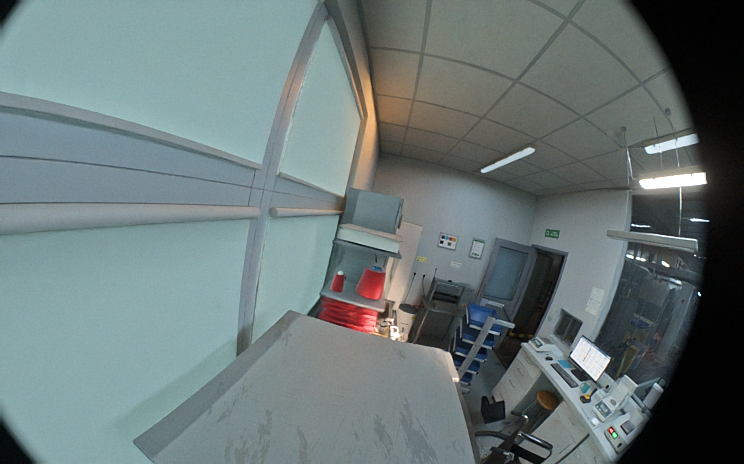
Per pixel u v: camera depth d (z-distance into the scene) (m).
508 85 0.808
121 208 0.187
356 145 1.555
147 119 0.201
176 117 0.244
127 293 0.221
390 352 0.534
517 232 2.722
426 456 0.186
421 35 0.740
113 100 0.143
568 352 1.027
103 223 0.164
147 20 0.121
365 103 1.318
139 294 0.243
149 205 0.233
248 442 0.199
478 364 1.670
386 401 0.342
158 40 0.154
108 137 0.162
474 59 0.753
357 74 0.978
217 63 0.268
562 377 0.751
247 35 0.293
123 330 0.208
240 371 0.364
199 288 0.382
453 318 2.969
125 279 0.217
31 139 0.062
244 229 0.501
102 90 0.123
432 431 0.246
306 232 0.952
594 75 0.274
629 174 0.525
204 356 0.413
